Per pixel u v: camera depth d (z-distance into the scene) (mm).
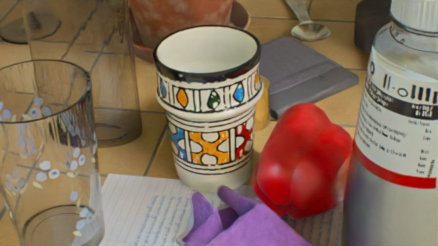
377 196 558
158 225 694
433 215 551
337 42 928
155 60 674
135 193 729
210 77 651
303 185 651
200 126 682
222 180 715
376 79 532
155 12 877
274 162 657
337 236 673
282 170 654
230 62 730
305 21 951
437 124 520
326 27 936
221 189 685
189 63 731
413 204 548
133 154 777
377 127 540
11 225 704
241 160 713
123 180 745
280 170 654
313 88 835
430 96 512
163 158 770
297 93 829
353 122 802
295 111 686
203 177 713
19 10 1029
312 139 667
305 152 658
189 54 727
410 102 518
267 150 668
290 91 832
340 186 670
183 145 701
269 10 998
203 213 659
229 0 900
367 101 546
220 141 690
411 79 511
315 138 668
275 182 657
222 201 694
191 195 672
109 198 725
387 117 531
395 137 533
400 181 544
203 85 656
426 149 529
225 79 656
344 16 977
